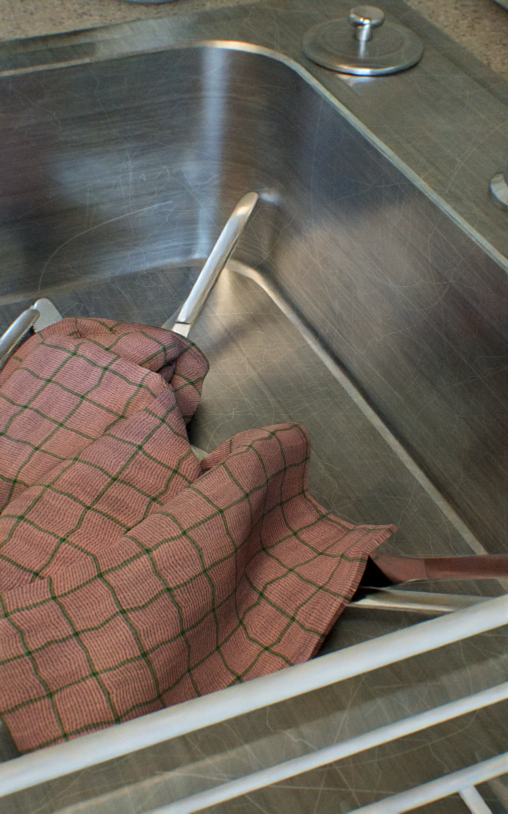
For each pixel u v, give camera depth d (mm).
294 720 359
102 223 742
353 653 244
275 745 353
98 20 697
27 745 499
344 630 577
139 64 671
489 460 589
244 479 576
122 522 558
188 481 586
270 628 568
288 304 755
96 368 630
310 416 686
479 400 582
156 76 681
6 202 703
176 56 677
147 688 512
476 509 615
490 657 378
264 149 716
